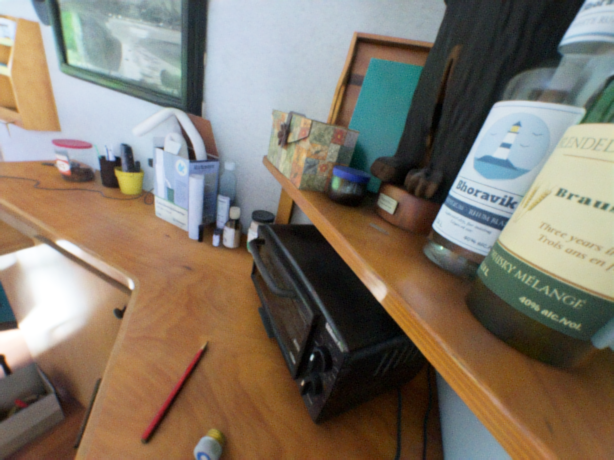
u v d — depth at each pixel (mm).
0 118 1029
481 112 280
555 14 239
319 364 314
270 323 472
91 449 292
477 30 268
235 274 647
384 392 417
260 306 565
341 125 569
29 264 812
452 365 157
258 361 442
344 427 378
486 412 139
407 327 191
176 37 662
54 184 854
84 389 974
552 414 134
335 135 400
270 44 619
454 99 297
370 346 303
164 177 747
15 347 1278
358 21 532
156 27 676
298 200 406
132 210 820
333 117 564
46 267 717
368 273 236
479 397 142
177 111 683
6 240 712
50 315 898
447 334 173
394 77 475
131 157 867
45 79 984
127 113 892
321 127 385
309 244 479
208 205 822
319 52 581
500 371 153
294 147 443
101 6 724
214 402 367
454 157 313
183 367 402
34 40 921
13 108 1050
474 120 288
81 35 793
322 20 558
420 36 500
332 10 544
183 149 727
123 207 824
